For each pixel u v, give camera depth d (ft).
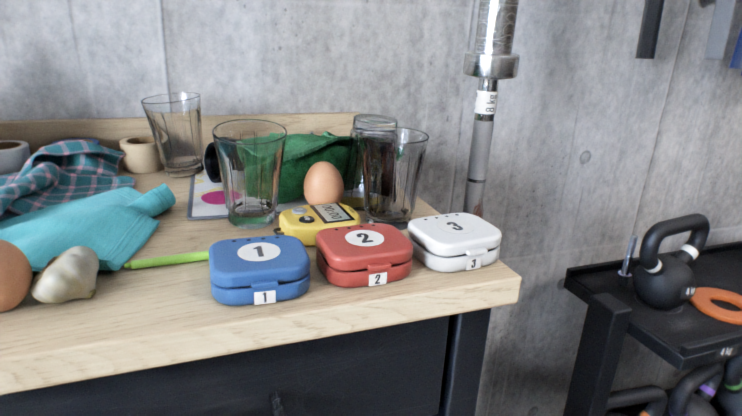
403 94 2.792
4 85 2.155
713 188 3.952
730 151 3.870
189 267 1.486
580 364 3.137
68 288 1.226
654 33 2.793
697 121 3.639
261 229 1.754
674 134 3.605
